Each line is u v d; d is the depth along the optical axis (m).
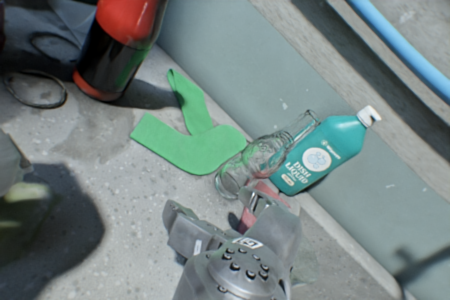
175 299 0.126
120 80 0.371
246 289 0.118
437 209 0.558
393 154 0.538
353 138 0.466
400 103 0.497
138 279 0.285
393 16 0.447
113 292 0.264
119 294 0.266
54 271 0.246
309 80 0.532
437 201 0.550
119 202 0.323
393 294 0.614
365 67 0.490
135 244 0.305
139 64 0.370
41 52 0.378
